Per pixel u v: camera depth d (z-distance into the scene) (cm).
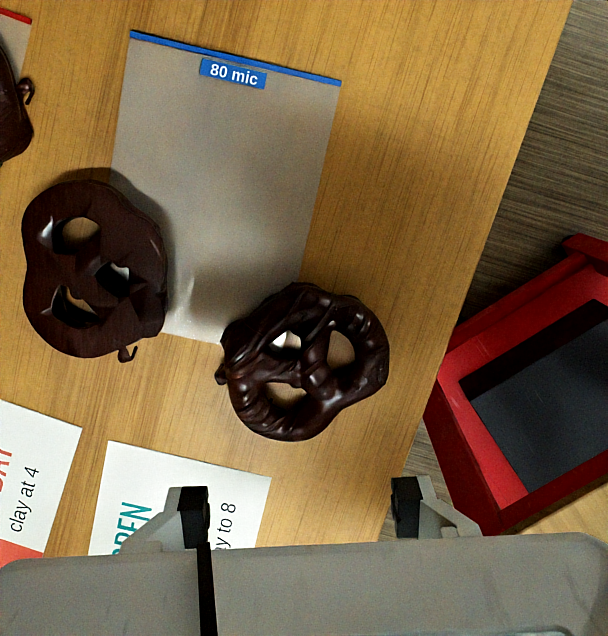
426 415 96.1
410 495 25.8
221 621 19.4
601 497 61.2
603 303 115.2
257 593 20.3
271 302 37.6
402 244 38.3
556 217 126.5
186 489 26.4
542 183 125.0
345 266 38.6
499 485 123.9
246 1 35.3
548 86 120.8
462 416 120.7
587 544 21.7
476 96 36.2
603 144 123.1
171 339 39.9
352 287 38.9
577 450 111.1
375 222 38.0
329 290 39.0
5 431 41.4
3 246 38.7
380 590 20.3
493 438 110.9
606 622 18.8
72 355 38.3
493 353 117.7
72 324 38.2
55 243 37.0
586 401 109.0
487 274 129.4
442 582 20.5
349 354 39.9
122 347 37.8
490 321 117.6
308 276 38.8
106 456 41.7
